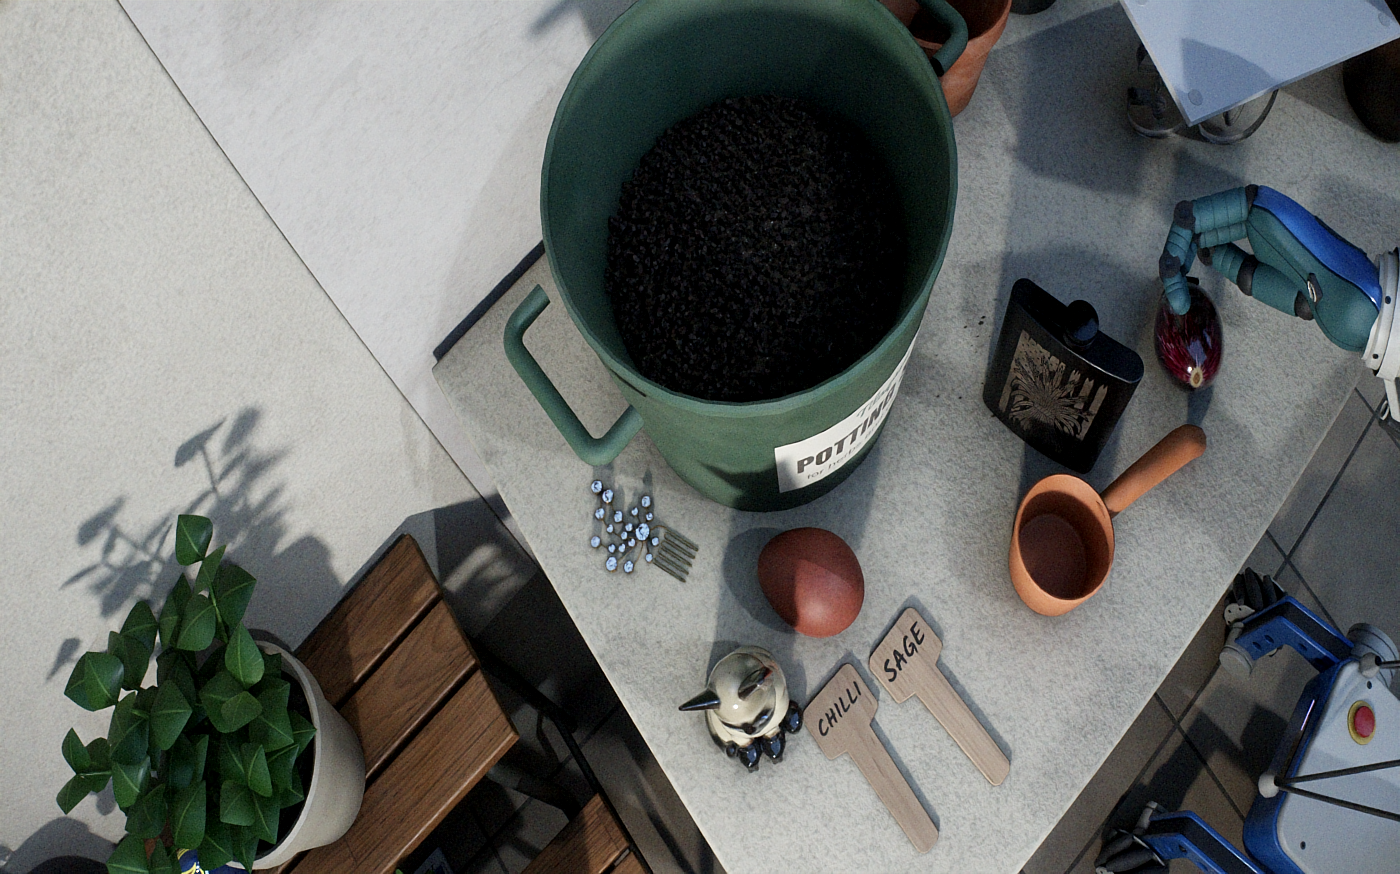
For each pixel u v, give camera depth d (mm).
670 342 618
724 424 528
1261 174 738
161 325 550
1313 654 1209
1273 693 1417
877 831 626
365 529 855
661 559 699
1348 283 494
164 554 667
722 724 597
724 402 509
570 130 589
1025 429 678
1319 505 1496
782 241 627
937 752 637
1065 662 644
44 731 660
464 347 769
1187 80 639
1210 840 1149
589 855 1048
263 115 522
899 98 596
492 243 753
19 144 406
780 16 622
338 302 663
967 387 711
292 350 655
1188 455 628
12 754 642
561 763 1522
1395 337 476
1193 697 1434
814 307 614
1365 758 1057
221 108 496
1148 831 1298
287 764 629
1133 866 1272
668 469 719
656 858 1462
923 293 514
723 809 642
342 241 632
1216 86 635
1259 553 1487
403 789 809
